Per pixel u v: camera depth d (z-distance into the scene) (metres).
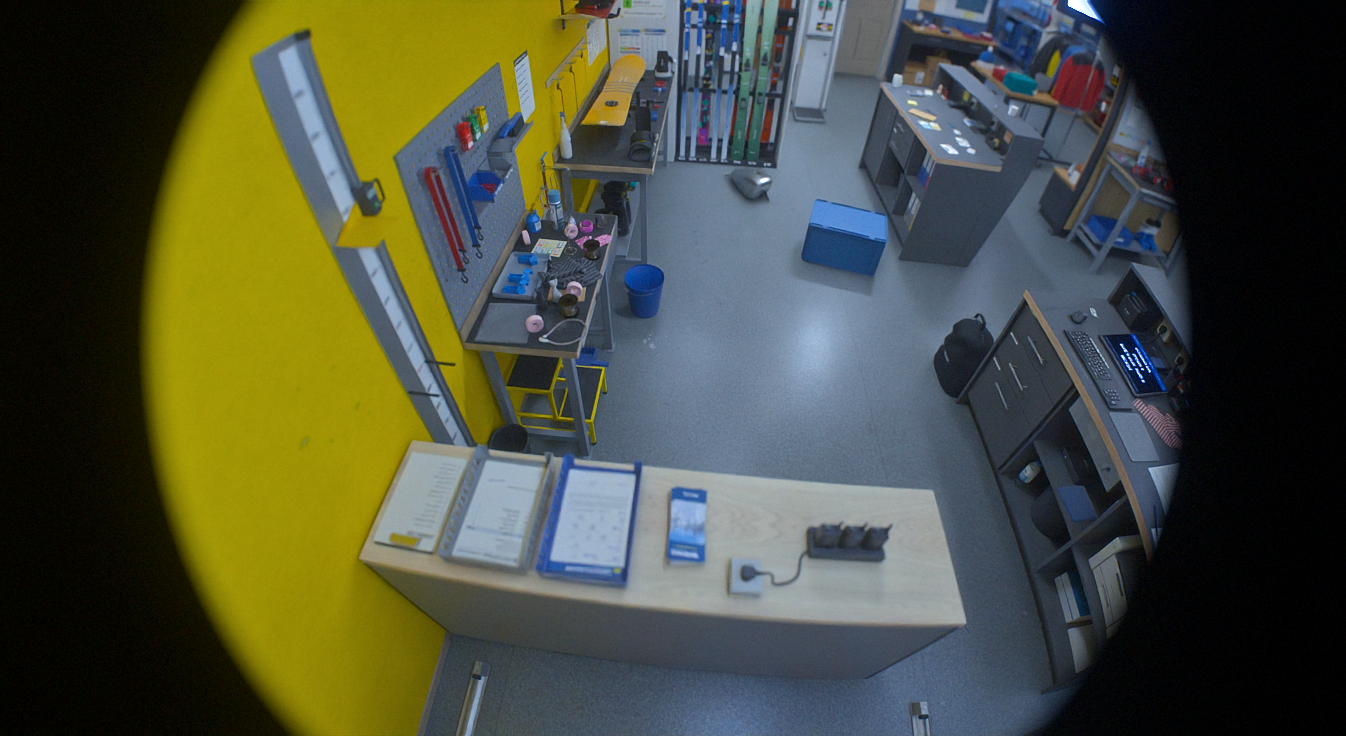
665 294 3.422
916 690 1.761
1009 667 1.786
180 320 0.714
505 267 2.189
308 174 1.009
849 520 1.380
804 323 3.241
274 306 0.955
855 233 3.438
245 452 0.888
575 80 3.230
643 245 3.324
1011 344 2.319
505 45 2.035
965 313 3.353
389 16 1.224
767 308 3.339
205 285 0.769
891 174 4.347
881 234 3.450
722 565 1.289
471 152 1.810
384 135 1.287
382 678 1.388
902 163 3.828
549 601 1.282
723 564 1.291
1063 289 3.598
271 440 0.963
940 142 3.346
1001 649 1.843
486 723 1.672
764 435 2.619
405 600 1.544
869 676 1.698
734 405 2.755
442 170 1.609
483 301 2.034
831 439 2.607
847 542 1.258
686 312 3.295
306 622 1.058
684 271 3.611
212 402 0.800
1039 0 8.043
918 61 6.779
